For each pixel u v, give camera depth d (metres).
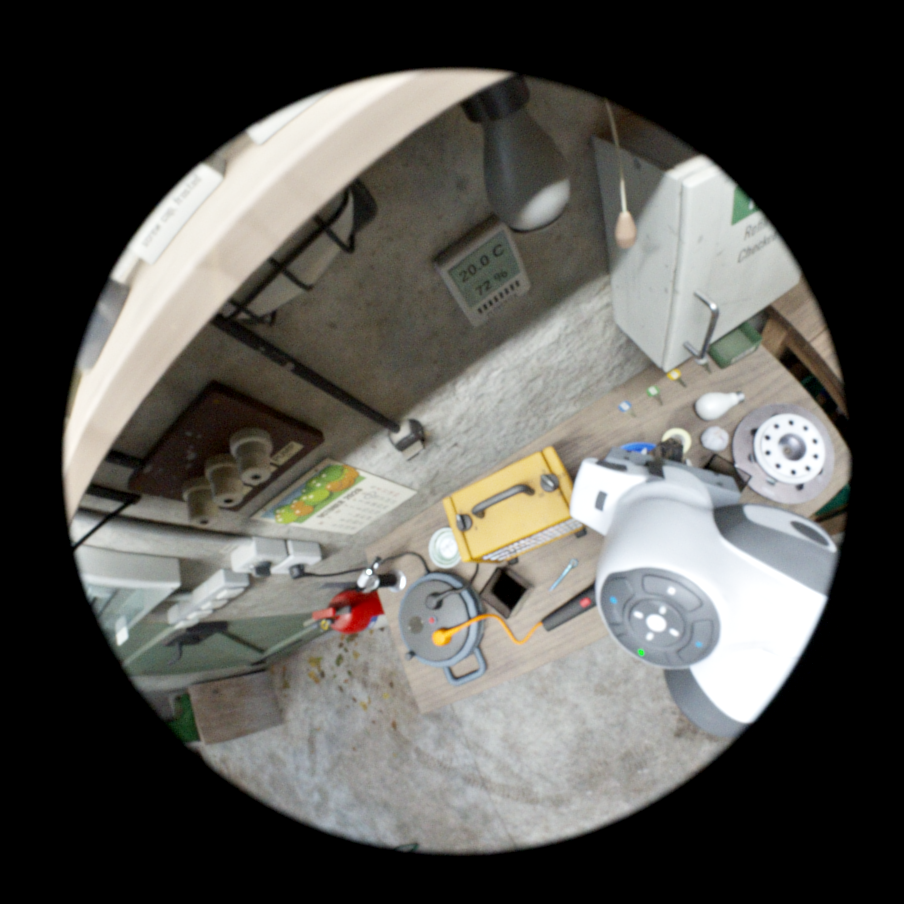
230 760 2.037
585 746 1.272
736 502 0.311
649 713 1.214
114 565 0.499
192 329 0.134
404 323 0.418
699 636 0.170
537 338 0.543
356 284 0.351
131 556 0.537
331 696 1.841
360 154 0.109
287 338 0.367
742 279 0.383
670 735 1.153
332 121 0.097
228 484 0.420
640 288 0.430
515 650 0.733
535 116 0.270
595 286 0.495
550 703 1.382
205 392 0.361
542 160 0.181
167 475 0.419
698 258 0.320
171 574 0.589
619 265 0.442
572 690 1.362
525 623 0.741
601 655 1.357
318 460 0.569
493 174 0.193
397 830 1.451
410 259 0.352
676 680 0.239
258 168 0.116
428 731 1.560
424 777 1.497
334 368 0.429
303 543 0.780
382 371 0.467
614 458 0.365
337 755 1.719
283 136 0.120
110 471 0.391
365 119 0.099
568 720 1.332
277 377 0.403
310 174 0.108
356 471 0.634
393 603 0.894
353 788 1.621
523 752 1.362
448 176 0.295
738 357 0.673
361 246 0.320
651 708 1.217
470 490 0.640
